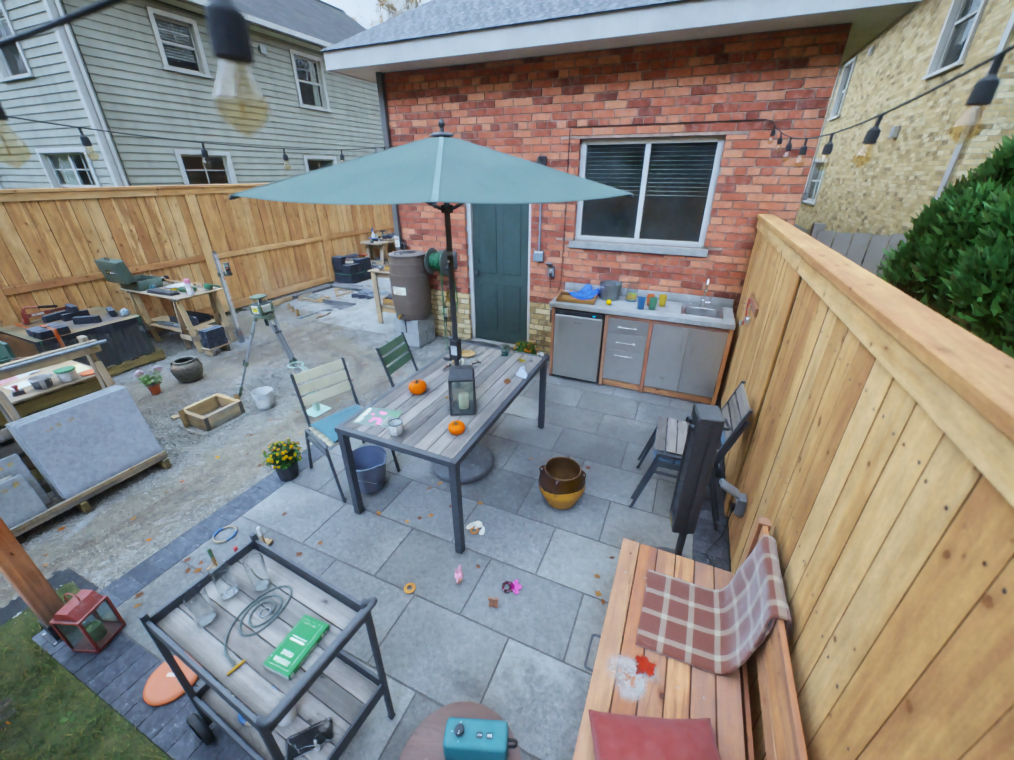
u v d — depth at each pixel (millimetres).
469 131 4719
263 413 4108
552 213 4714
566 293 4736
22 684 1928
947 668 728
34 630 2156
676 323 4064
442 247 5478
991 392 717
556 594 2351
